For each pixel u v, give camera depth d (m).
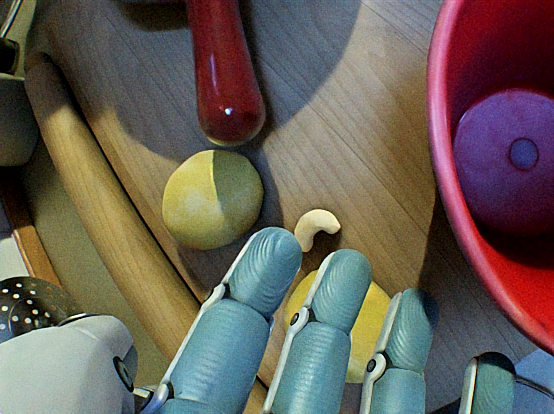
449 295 0.139
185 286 0.204
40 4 0.301
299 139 0.162
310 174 0.161
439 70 0.051
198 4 0.124
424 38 0.133
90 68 0.225
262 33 0.165
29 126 0.277
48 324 0.212
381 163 0.147
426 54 0.134
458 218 0.051
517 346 0.125
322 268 0.081
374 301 0.134
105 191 0.206
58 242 0.290
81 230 0.270
